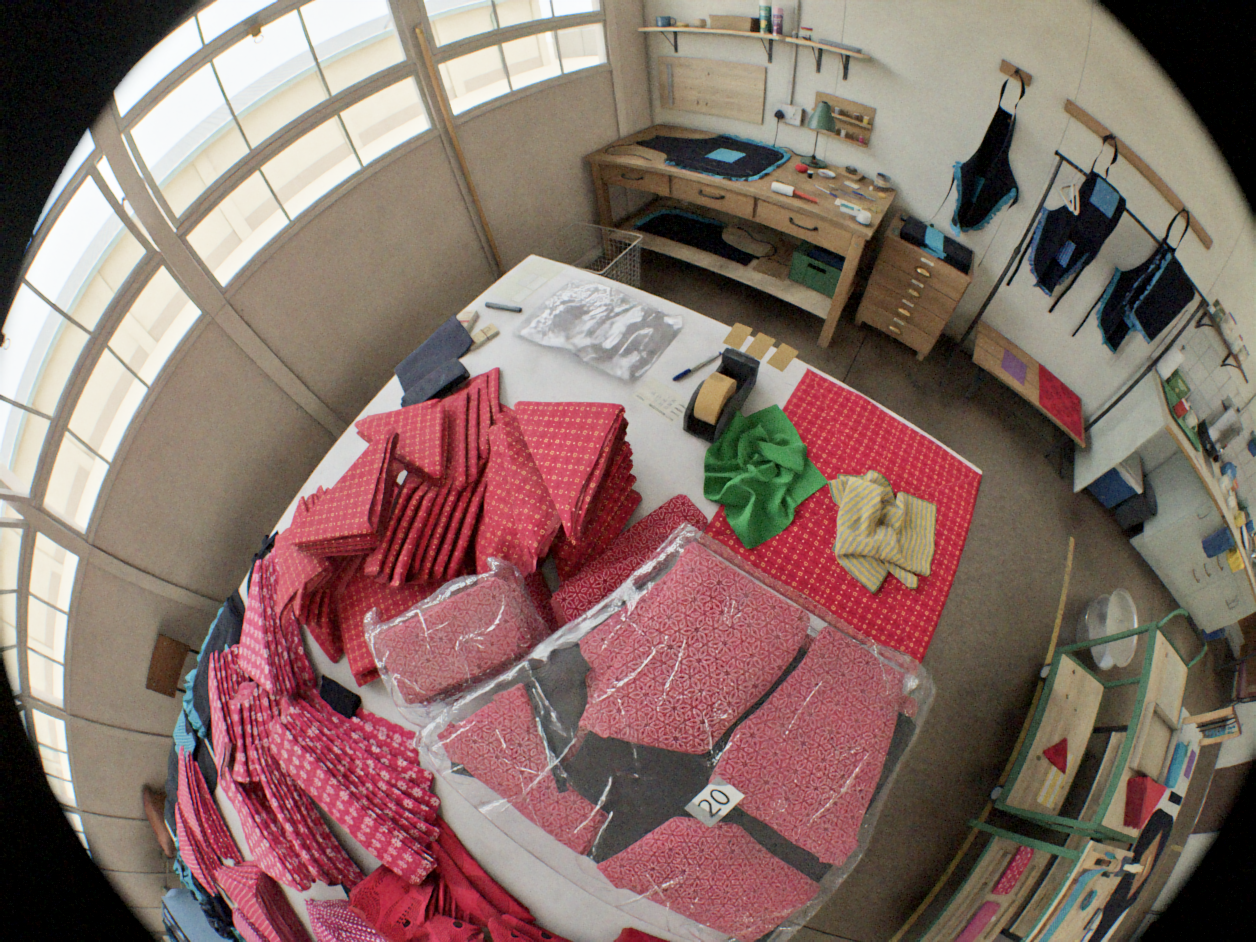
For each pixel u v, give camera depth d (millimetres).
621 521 801
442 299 1795
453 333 1074
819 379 943
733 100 1681
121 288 370
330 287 1237
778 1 951
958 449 1820
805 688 544
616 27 1302
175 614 993
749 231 2306
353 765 567
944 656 1420
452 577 713
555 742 546
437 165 1287
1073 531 1550
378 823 490
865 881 1033
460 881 490
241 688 611
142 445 699
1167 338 809
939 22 599
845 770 482
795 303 2001
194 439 942
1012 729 1207
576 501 673
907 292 1749
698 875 430
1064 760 929
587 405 755
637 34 1426
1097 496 1595
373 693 699
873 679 536
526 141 1553
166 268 532
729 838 455
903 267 1667
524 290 1156
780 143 1809
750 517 779
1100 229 731
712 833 462
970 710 1296
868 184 1622
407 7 556
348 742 603
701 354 995
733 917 388
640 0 1205
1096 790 718
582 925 485
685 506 815
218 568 1222
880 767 478
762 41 1179
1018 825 962
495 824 587
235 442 1143
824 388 931
